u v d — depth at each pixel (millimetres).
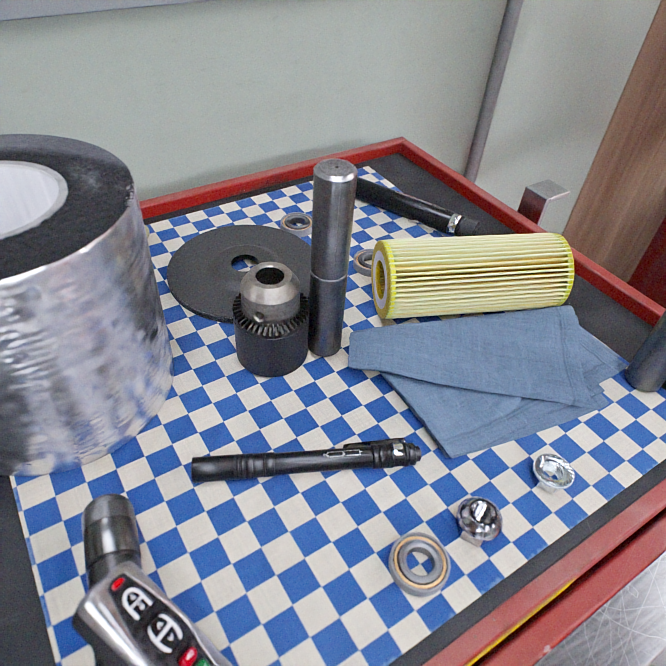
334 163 296
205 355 380
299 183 559
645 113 944
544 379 368
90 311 256
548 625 306
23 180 292
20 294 227
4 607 260
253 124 550
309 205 527
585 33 733
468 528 282
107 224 251
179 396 353
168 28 452
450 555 287
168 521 293
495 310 412
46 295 234
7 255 231
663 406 368
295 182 560
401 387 354
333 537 291
